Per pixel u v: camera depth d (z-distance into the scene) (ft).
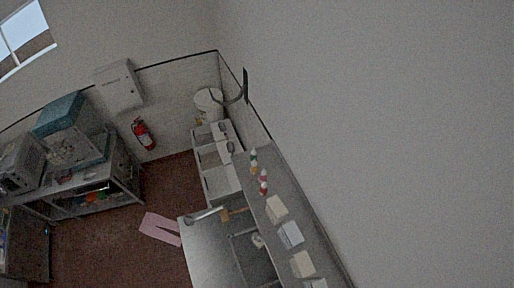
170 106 6.729
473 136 0.485
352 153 1.421
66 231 6.147
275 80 2.449
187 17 4.630
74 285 4.594
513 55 0.210
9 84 3.154
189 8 4.453
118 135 6.653
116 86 4.845
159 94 6.178
